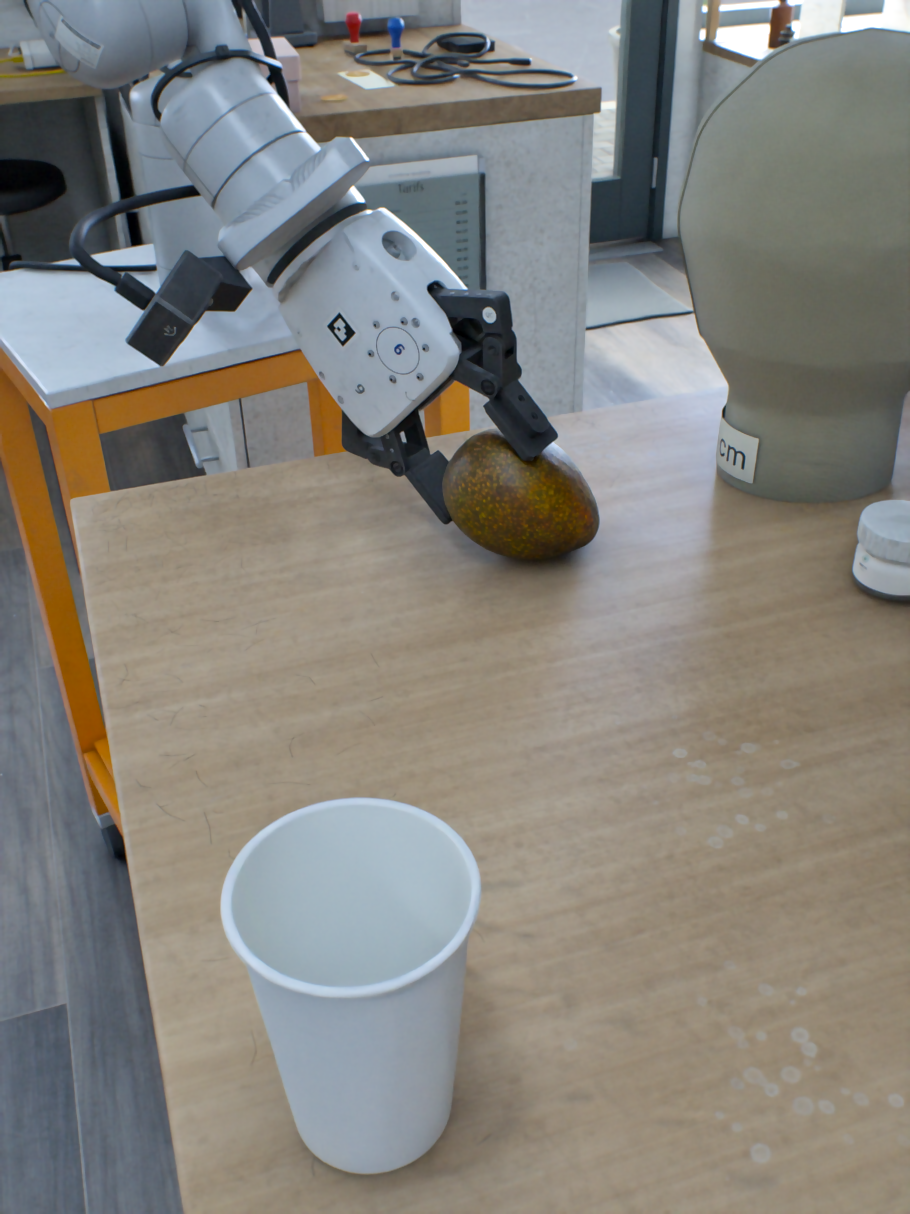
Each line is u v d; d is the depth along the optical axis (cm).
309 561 74.0
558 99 181.8
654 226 402.3
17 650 221.6
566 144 185.9
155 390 112.8
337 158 63.6
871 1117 42.8
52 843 181.0
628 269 380.5
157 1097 145.6
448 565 73.2
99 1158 139.3
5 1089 147.0
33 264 134.3
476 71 188.5
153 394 112.8
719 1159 41.6
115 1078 147.9
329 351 71.4
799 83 65.2
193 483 82.5
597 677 63.9
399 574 72.5
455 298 66.7
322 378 73.3
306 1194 40.9
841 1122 42.6
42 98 271.8
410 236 68.7
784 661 64.6
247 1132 42.8
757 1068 44.5
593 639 66.7
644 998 47.1
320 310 70.0
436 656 65.7
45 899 171.9
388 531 76.7
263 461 197.8
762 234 67.1
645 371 317.7
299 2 219.8
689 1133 42.4
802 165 64.8
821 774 57.3
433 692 63.1
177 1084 44.5
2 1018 155.5
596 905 51.0
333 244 67.6
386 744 59.8
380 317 68.0
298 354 118.8
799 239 66.3
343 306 69.0
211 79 67.3
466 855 38.6
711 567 72.4
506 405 68.1
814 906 50.7
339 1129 39.7
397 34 201.2
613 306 355.2
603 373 317.2
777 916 50.3
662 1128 42.6
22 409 138.9
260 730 60.9
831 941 49.2
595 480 81.6
